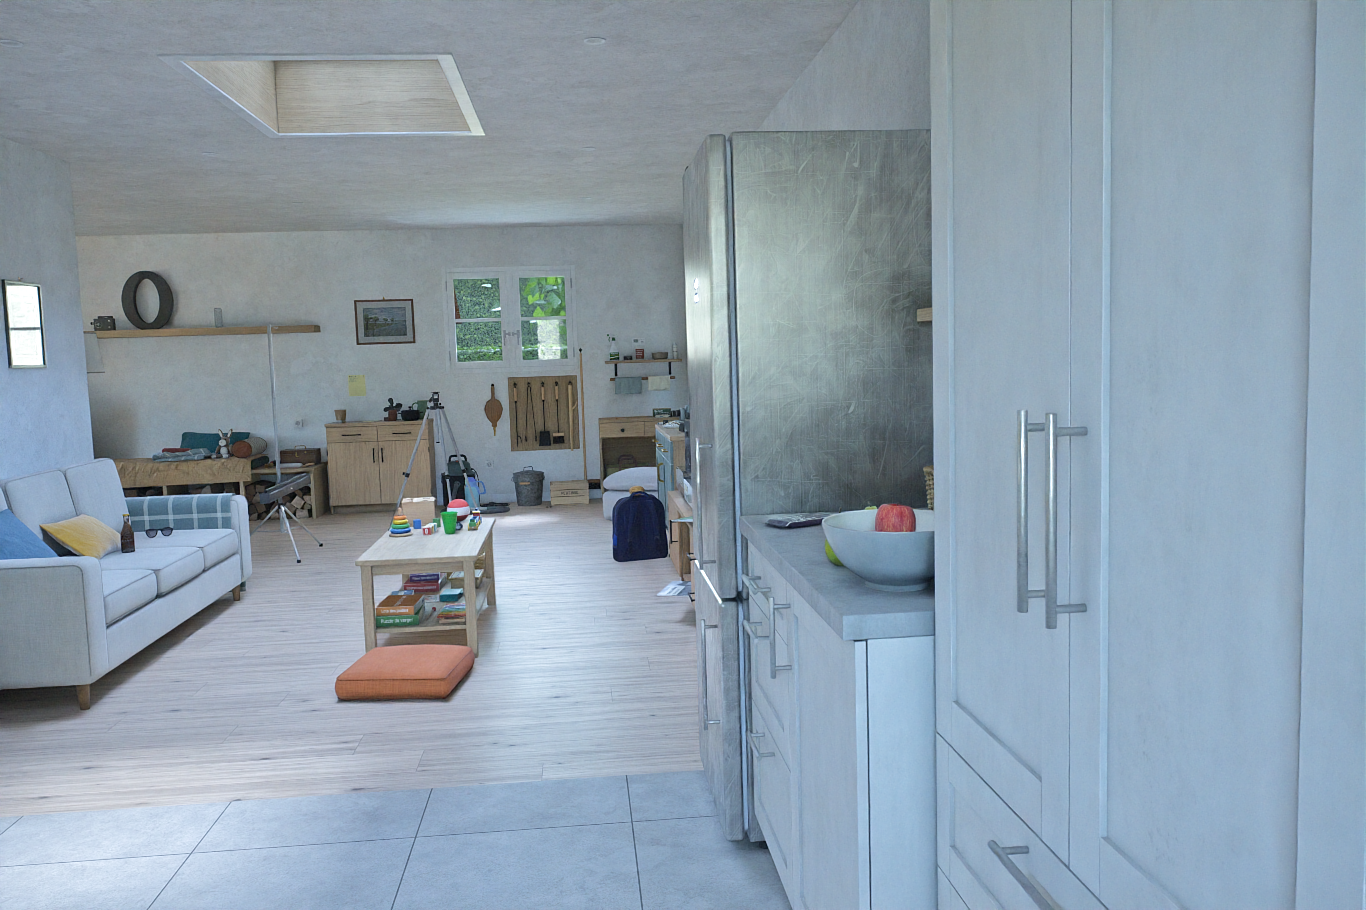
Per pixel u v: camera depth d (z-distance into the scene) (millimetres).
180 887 2708
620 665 4533
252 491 9136
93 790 3355
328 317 9547
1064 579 1187
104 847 2950
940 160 1530
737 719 2748
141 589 4587
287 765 3514
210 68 4443
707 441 2823
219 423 9539
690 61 4358
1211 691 929
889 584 1793
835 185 2649
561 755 3527
